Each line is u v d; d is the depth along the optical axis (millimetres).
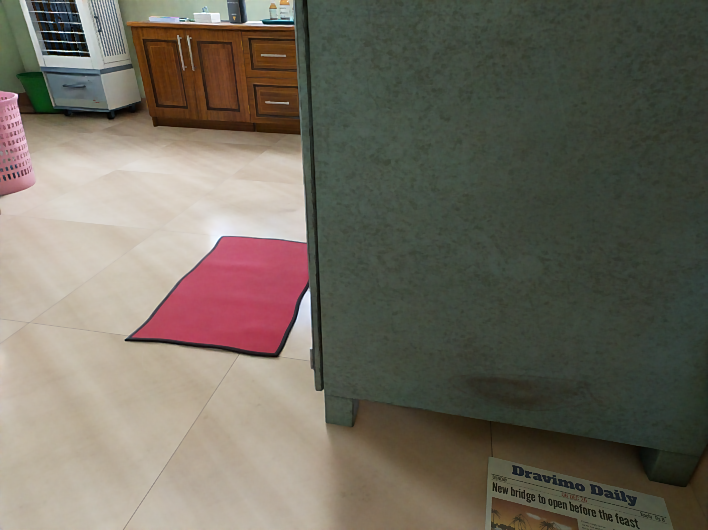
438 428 990
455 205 719
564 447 952
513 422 893
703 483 844
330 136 710
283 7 2917
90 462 924
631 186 656
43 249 1687
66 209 1998
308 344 1227
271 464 915
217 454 935
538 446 953
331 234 787
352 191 743
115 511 837
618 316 749
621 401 822
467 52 621
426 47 628
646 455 905
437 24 613
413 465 913
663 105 604
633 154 637
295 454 934
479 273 764
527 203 696
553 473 895
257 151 2756
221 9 3279
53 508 845
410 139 687
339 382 938
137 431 986
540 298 762
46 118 3423
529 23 592
